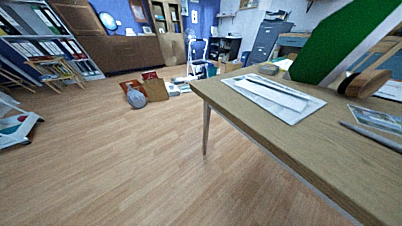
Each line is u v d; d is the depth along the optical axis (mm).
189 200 643
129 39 2030
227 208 616
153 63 2563
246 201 642
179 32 2698
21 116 1004
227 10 2875
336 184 124
